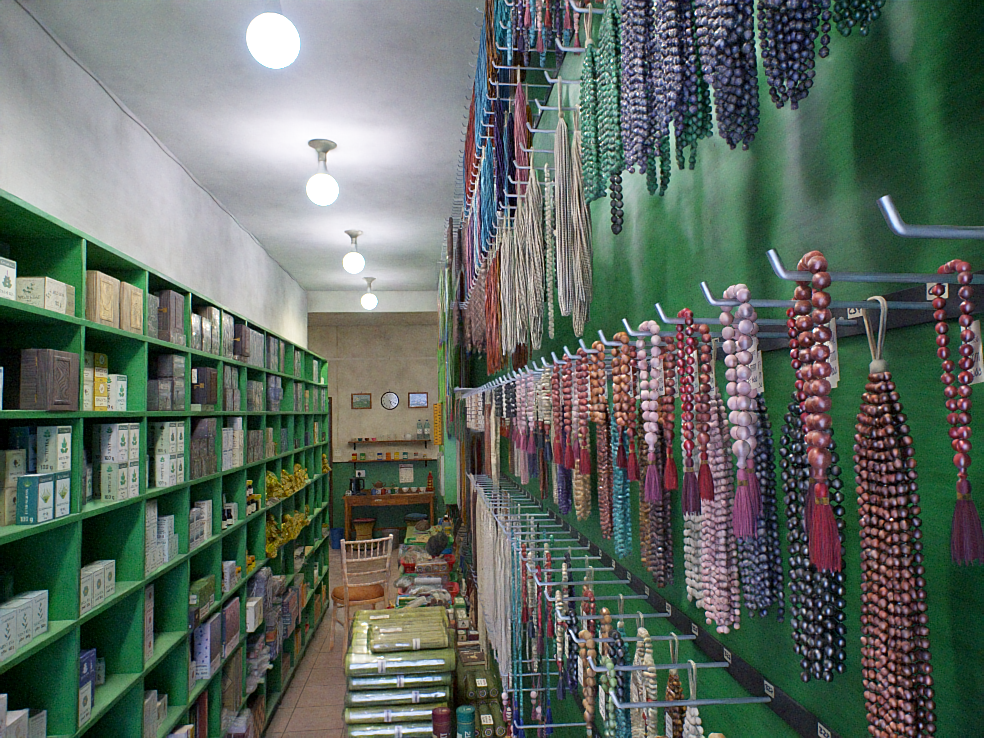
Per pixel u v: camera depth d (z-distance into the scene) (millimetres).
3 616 1583
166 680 2740
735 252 649
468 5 2166
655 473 516
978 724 369
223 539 3644
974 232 228
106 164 2630
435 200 4158
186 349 2784
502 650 1544
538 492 1821
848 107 474
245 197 4027
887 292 437
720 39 377
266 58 1918
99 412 2035
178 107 2838
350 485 9643
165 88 2672
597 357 658
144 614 2340
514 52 1688
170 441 2618
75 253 1952
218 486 3231
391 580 7721
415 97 2792
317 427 6252
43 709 1871
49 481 1777
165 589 2760
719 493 585
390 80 2645
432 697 2250
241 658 3526
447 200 4163
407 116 2970
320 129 3087
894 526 361
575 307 909
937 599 398
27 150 2105
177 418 2806
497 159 1508
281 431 4770
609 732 645
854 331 465
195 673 2931
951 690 388
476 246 2121
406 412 10001
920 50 405
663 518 744
